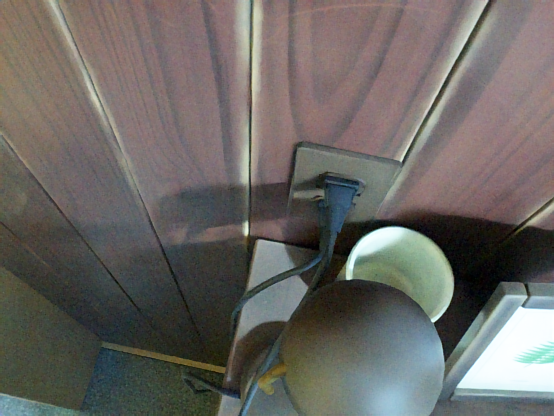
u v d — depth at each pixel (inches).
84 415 55.84
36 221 24.53
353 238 18.90
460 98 11.11
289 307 19.37
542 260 17.40
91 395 56.63
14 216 24.51
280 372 12.92
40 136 16.62
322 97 12.00
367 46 10.30
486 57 9.95
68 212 22.52
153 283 30.67
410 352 11.84
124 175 17.98
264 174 15.89
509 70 10.13
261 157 15.01
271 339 18.47
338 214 14.31
